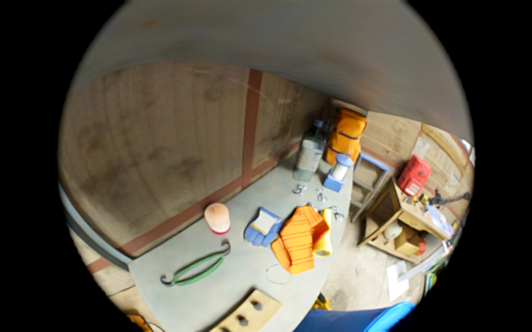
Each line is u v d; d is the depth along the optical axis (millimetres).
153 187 215
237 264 261
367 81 118
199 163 313
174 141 230
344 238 1133
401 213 596
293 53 114
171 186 259
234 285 206
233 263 261
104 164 97
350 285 613
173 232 300
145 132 166
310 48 86
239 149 428
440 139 382
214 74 235
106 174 103
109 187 111
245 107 364
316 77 241
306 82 399
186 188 303
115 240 108
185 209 320
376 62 56
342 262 871
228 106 313
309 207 451
